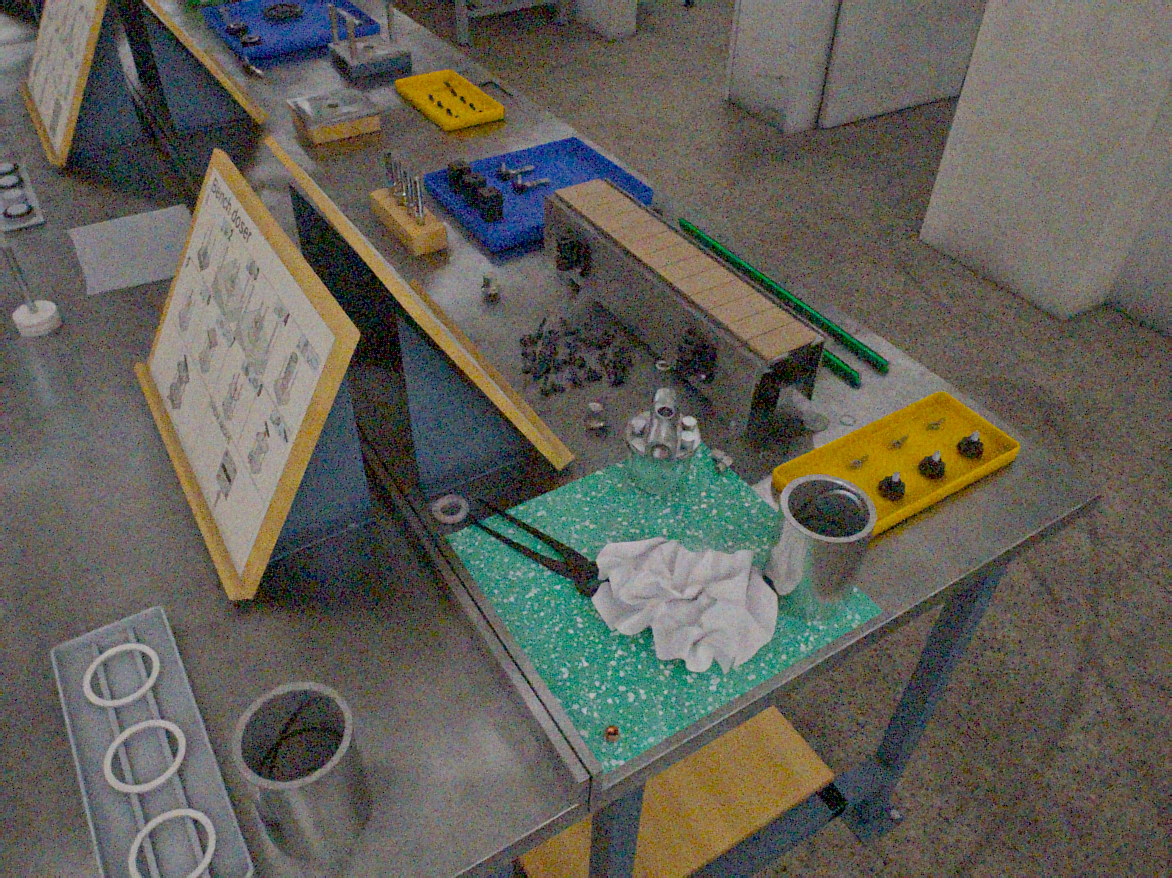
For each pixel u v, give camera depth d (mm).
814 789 1483
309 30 2343
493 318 1377
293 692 755
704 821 1438
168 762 826
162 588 988
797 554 908
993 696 1861
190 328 1140
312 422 880
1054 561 2133
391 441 1169
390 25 2140
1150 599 2050
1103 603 2041
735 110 4113
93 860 769
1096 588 2073
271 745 777
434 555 975
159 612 948
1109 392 2610
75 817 797
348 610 969
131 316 1375
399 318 934
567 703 886
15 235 1556
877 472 1128
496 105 1942
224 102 1882
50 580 995
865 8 3657
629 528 1059
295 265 937
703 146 3824
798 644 939
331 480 1012
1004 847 1628
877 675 1898
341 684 901
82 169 1746
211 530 1018
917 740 1493
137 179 1715
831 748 1773
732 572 990
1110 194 2597
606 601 968
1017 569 2114
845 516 959
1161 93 2388
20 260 1495
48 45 1887
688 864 1387
